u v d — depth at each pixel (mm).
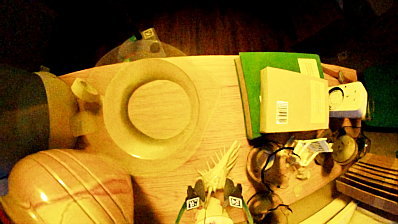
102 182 112
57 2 850
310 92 222
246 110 251
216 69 263
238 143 259
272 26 1103
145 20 973
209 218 172
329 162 288
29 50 572
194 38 1007
